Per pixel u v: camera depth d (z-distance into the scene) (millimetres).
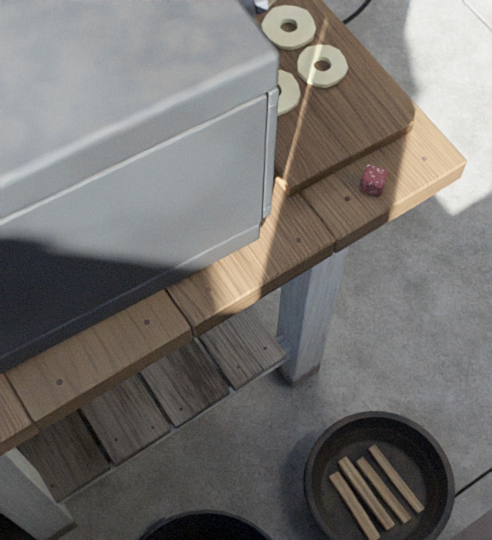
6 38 651
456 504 1684
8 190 611
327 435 1639
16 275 710
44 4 665
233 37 657
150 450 1710
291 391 1766
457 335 1826
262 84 673
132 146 648
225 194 788
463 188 1972
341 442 1696
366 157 974
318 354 1670
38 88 633
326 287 1368
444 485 1620
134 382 1535
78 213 684
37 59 644
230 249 892
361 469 1693
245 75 652
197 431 1728
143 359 880
